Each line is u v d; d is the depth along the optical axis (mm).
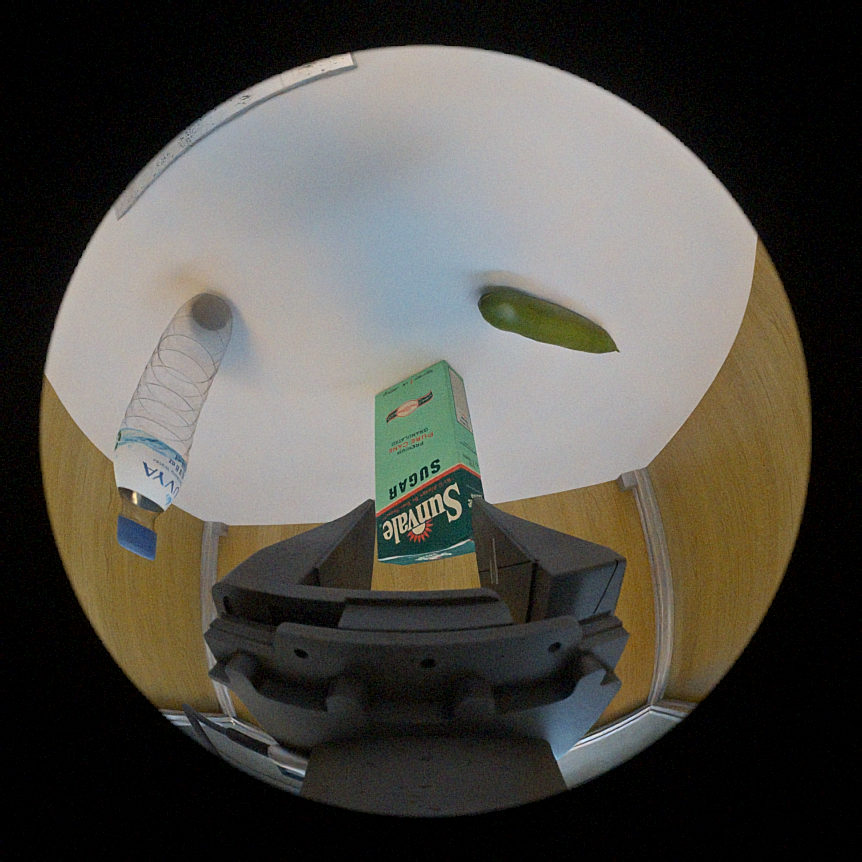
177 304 199
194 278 184
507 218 182
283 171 131
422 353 297
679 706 166
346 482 541
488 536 104
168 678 292
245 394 319
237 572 55
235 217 151
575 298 245
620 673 427
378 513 275
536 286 235
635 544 589
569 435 461
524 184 157
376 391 340
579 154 124
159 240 134
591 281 227
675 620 421
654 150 82
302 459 458
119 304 162
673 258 187
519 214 179
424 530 241
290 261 197
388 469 286
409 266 216
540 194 162
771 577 108
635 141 85
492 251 207
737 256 134
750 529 231
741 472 283
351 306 243
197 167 92
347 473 510
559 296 244
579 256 207
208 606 614
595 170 133
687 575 423
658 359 314
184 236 145
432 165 146
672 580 483
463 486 238
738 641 119
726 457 331
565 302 249
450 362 311
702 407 398
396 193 163
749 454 259
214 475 491
